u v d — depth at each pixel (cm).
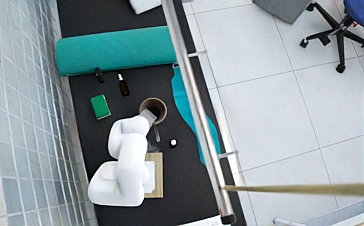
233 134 203.6
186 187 138.4
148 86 147.2
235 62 215.0
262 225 192.3
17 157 97.5
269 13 226.8
